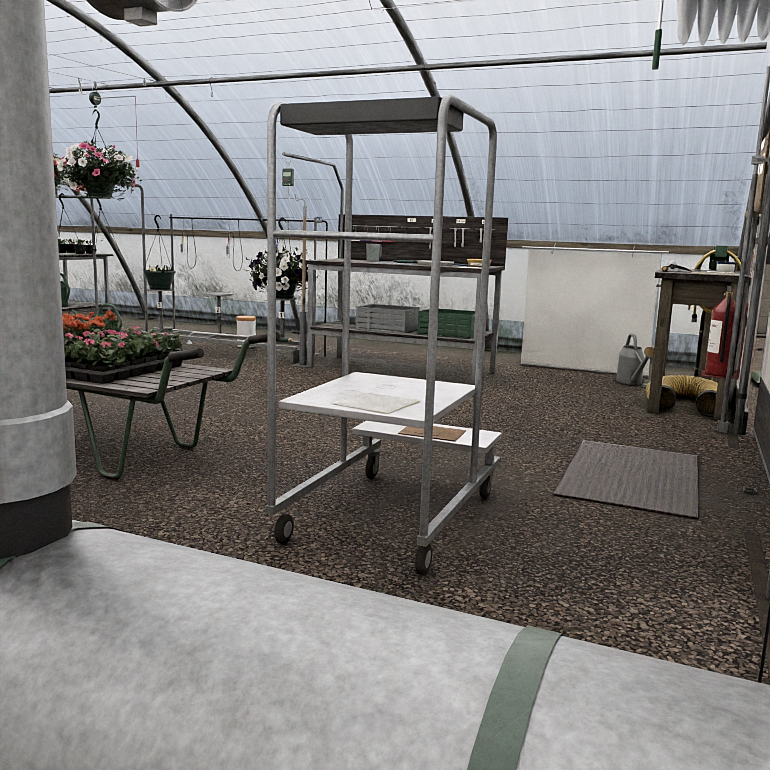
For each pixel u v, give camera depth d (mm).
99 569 674
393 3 3922
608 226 5471
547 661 548
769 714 495
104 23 4647
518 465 3352
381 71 4472
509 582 2212
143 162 6452
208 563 698
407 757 479
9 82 625
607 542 2527
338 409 2227
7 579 667
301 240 6729
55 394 708
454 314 5142
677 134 4600
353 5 4050
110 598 632
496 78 4504
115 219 7377
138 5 2469
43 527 712
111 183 5392
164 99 5535
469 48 4276
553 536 2564
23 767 540
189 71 5087
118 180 5454
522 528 2626
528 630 608
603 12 3770
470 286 6432
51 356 698
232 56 4799
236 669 552
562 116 4694
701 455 3599
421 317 5244
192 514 2661
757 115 4316
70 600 635
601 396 4890
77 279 8371
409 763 476
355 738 495
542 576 2258
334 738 497
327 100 5092
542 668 534
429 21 4100
